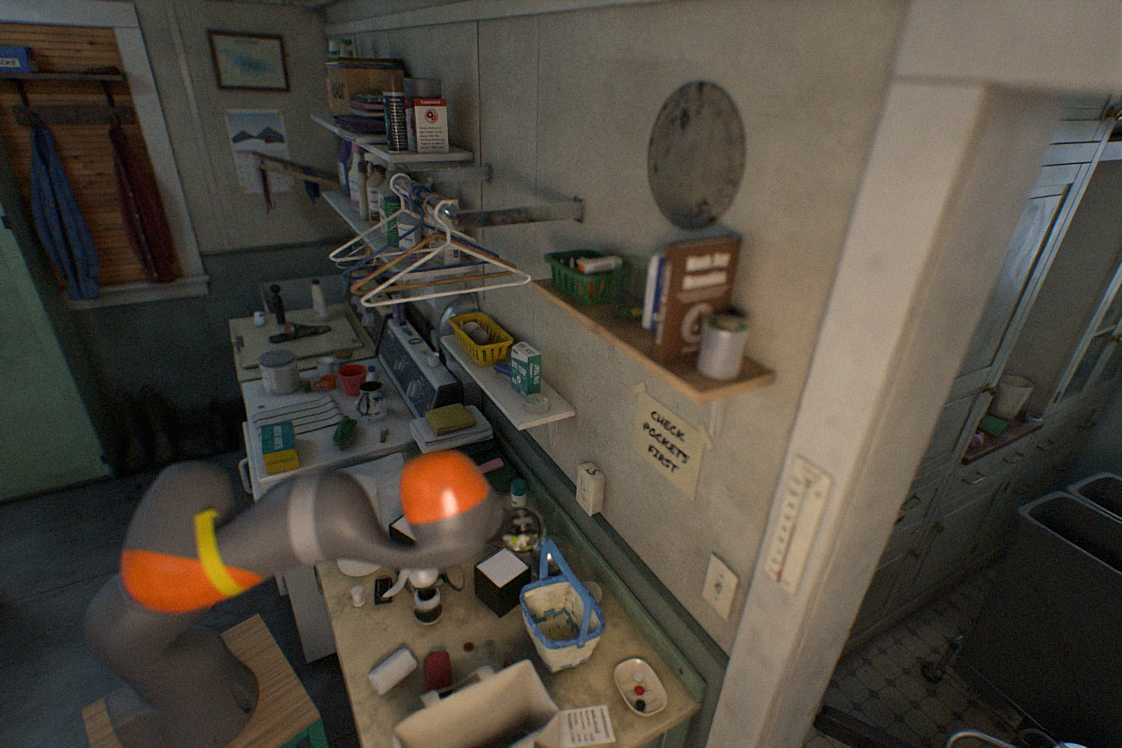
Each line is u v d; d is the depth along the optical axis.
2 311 2.577
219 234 3.238
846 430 0.758
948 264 0.646
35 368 2.727
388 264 1.263
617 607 1.425
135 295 3.153
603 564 1.468
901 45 0.604
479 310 1.906
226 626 2.361
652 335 0.971
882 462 0.788
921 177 0.614
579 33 1.124
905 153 0.623
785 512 0.875
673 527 1.187
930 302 0.663
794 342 0.826
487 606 1.413
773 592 0.940
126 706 1.169
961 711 2.161
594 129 1.145
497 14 1.370
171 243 3.146
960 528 2.410
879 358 0.697
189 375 3.479
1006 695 1.996
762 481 0.938
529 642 1.329
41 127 2.660
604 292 1.087
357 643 1.310
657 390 1.139
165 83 2.846
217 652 1.240
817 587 0.882
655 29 0.942
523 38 1.313
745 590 1.030
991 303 1.644
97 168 2.860
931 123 0.595
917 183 0.619
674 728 1.221
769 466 0.918
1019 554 1.872
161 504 0.824
